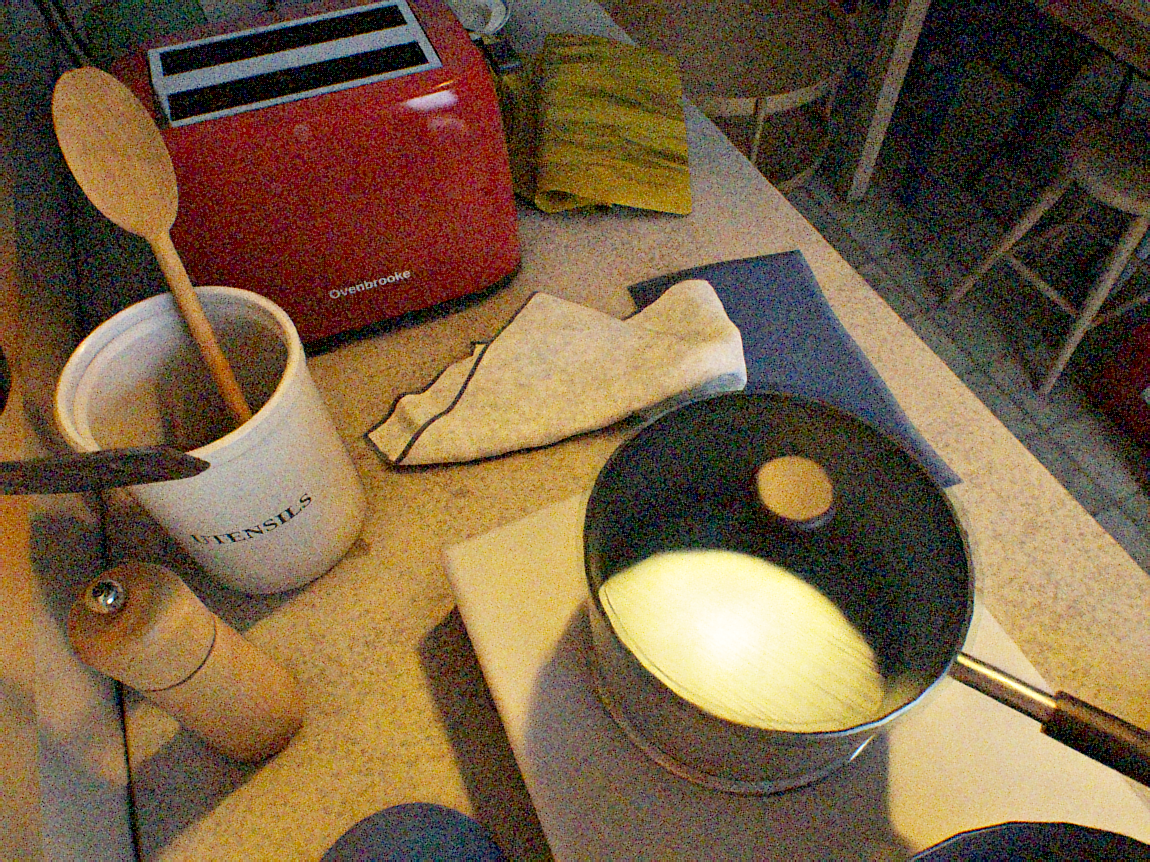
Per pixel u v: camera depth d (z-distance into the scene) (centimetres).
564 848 34.6
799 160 196.7
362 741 44.6
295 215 51.8
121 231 71.1
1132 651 46.9
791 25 188.7
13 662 35.5
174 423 48.4
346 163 50.5
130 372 44.0
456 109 51.3
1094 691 45.6
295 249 53.8
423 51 52.2
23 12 85.3
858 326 62.8
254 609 49.4
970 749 36.7
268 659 42.0
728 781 35.8
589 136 74.6
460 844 39.3
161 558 51.6
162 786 43.4
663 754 36.5
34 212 64.7
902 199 209.6
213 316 44.6
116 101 39.0
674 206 70.6
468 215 57.6
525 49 88.5
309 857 41.2
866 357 60.8
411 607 49.3
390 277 58.8
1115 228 202.7
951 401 58.2
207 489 39.4
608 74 80.8
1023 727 37.3
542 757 36.9
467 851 39.2
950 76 181.4
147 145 40.0
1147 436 159.9
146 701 46.1
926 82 243.9
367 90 49.7
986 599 49.0
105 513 53.8
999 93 239.7
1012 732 37.1
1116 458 161.2
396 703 45.8
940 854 29.5
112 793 42.2
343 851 39.5
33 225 63.3
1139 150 149.2
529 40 89.6
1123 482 157.8
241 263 53.1
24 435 44.9
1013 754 36.6
